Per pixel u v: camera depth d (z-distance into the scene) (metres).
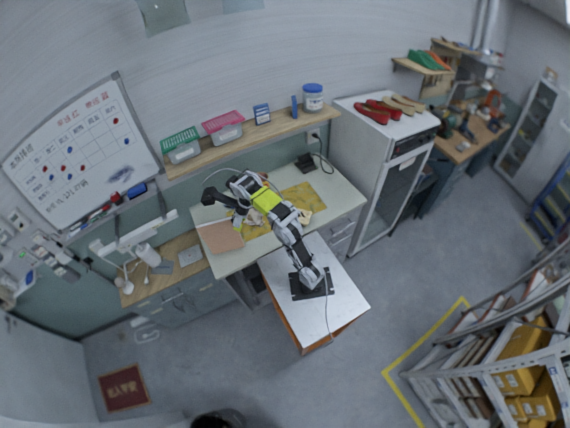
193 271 1.252
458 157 1.526
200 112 0.925
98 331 1.657
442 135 1.681
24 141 0.483
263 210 0.707
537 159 1.765
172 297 1.253
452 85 1.571
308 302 0.909
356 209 1.277
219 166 1.200
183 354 1.605
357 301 0.893
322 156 1.472
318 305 0.899
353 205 1.224
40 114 0.485
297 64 0.963
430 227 2.149
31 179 0.598
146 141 0.865
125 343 1.631
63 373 1.077
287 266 1.010
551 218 1.954
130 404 1.287
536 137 1.825
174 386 1.437
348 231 1.454
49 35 0.308
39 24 0.241
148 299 1.208
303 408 1.336
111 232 1.088
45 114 0.502
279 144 1.298
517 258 1.781
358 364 1.500
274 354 1.602
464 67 1.412
